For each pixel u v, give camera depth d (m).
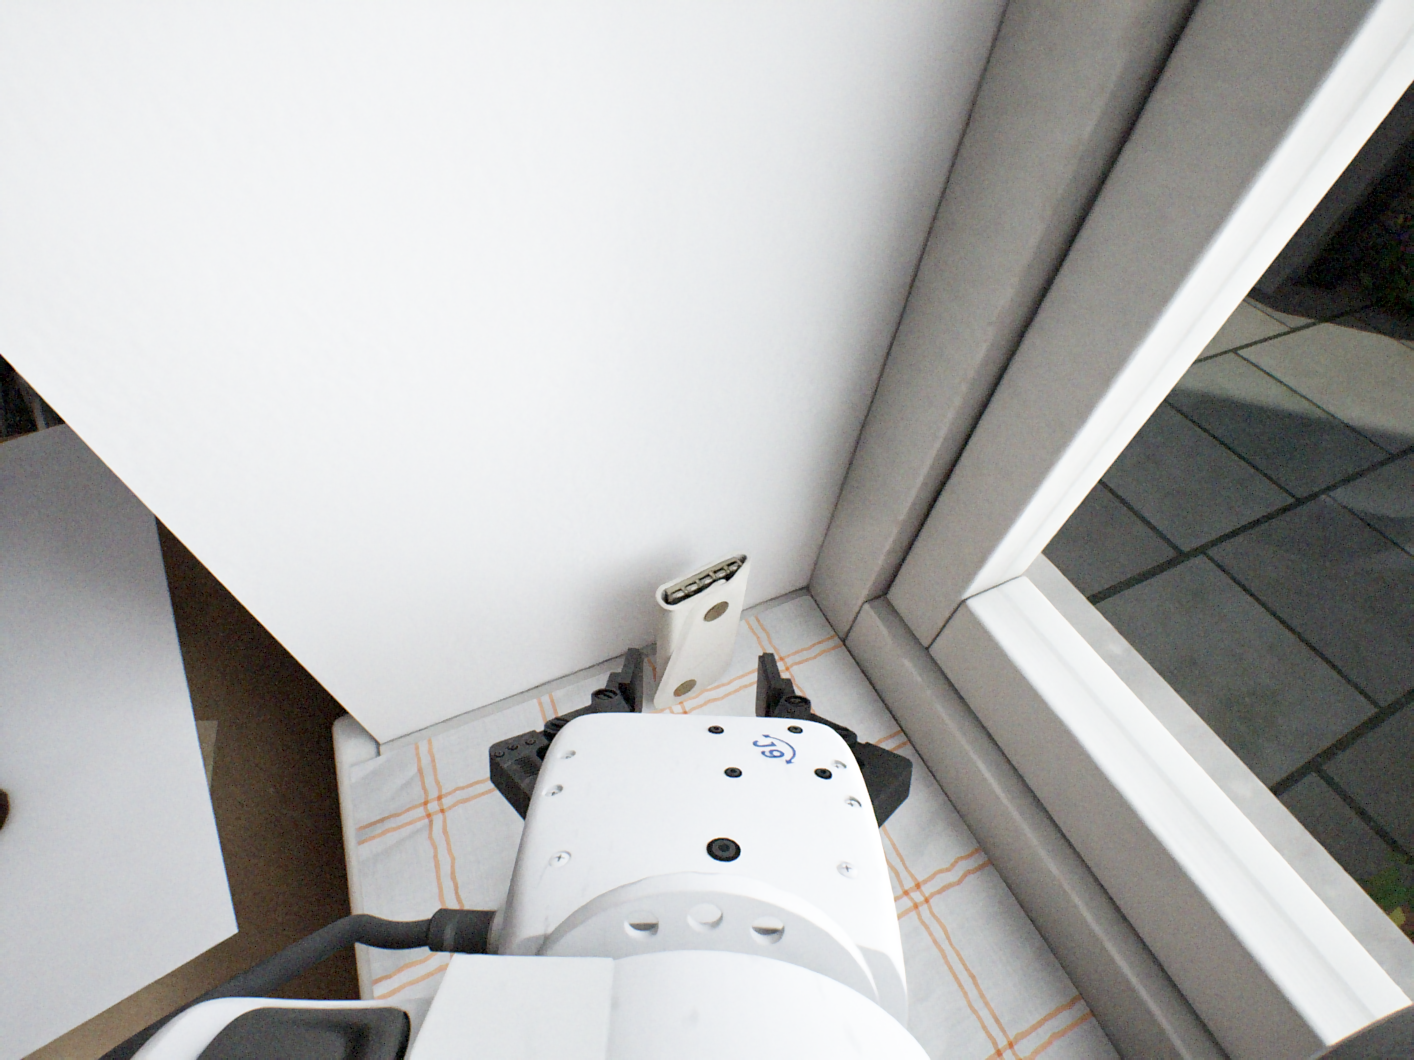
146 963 0.255
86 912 0.265
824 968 0.118
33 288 0.146
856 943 0.122
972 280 0.237
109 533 0.394
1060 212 0.203
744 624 0.431
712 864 0.138
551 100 0.163
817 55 0.182
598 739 0.195
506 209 0.178
